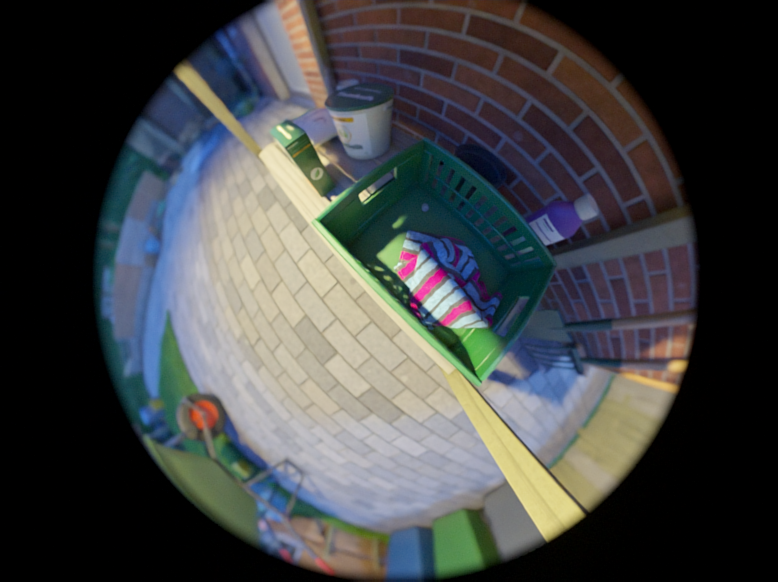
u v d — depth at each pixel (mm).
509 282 335
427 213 381
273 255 613
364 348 576
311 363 561
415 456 500
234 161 710
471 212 399
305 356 564
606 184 117
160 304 549
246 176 682
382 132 331
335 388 549
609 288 215
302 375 552
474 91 200
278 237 626
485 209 282
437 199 377
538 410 519
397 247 370
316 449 496
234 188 670
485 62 116
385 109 254
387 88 238
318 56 218
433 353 356
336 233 292
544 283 210
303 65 317
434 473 476
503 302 301
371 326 583
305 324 580
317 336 576
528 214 377
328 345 572
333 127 369
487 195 244
